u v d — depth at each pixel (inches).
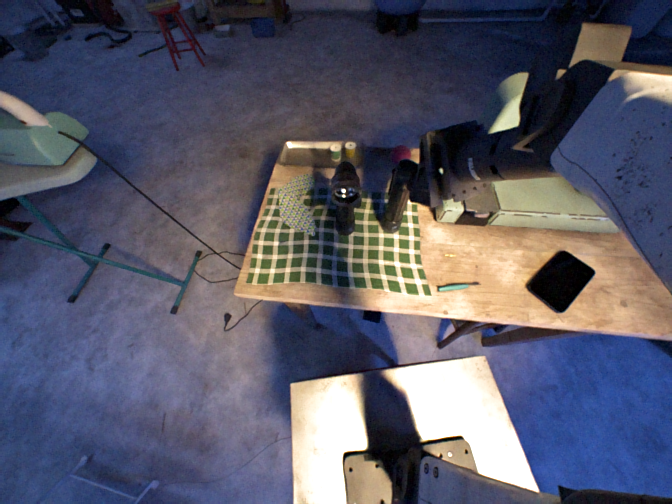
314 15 121.73
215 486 35.82
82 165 20.76
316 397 15.82
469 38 102.56
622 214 4.43
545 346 43.22
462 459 13.71
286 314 47.97
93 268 54.29
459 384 15.84
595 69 5.56
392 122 76.62
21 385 43.63
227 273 52.94
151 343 46.30
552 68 8.38
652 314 17.57
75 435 39.62
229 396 41.44
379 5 100.09
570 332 26.21
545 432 37.31
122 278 53.40
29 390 43.18
